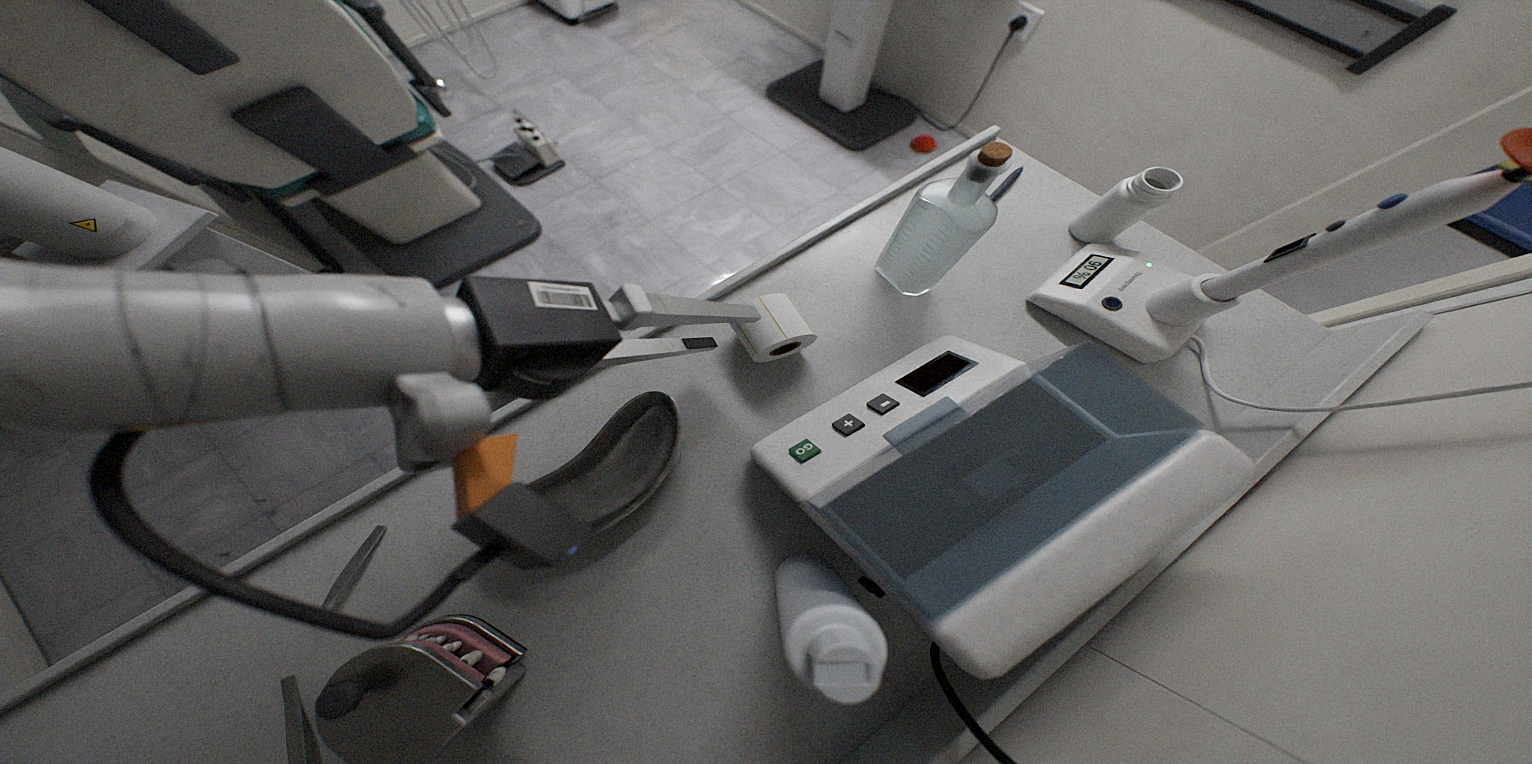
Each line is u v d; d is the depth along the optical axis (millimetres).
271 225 1333
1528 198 958
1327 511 276
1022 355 418
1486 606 188
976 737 244
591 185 1551
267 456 1230
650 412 395
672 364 412
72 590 1115
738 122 1655
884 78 1691
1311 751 180
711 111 1672
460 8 1757
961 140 1635
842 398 353
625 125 1645
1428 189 238
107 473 143
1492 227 946
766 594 348
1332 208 1055
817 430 335
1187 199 1313
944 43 1439
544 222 1498
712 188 1552
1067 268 428
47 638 1080
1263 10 930
